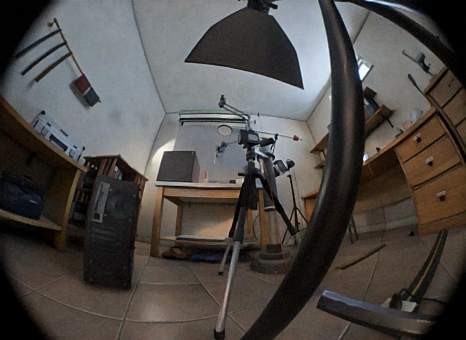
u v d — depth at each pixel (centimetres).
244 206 45.4
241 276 62.7
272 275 60.5
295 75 43.4
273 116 273.7
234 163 197.0
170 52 139.4
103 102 89.2
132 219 41.0
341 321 13.5
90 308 10.7
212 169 189.9
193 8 84.5
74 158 47.3
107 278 25.5
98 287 21.4
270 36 35.4
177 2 72.2
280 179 208.1
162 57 144.0
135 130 159.3
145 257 79.6
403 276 14.1
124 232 37.2
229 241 66.1
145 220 161.8
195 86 203.9
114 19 48.6
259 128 252.5
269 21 33.4
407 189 65.9
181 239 99.5
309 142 251.0
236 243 35.7
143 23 85.8
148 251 101.8
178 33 114.4
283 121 269.9
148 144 201.0
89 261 23.7
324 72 162.0
